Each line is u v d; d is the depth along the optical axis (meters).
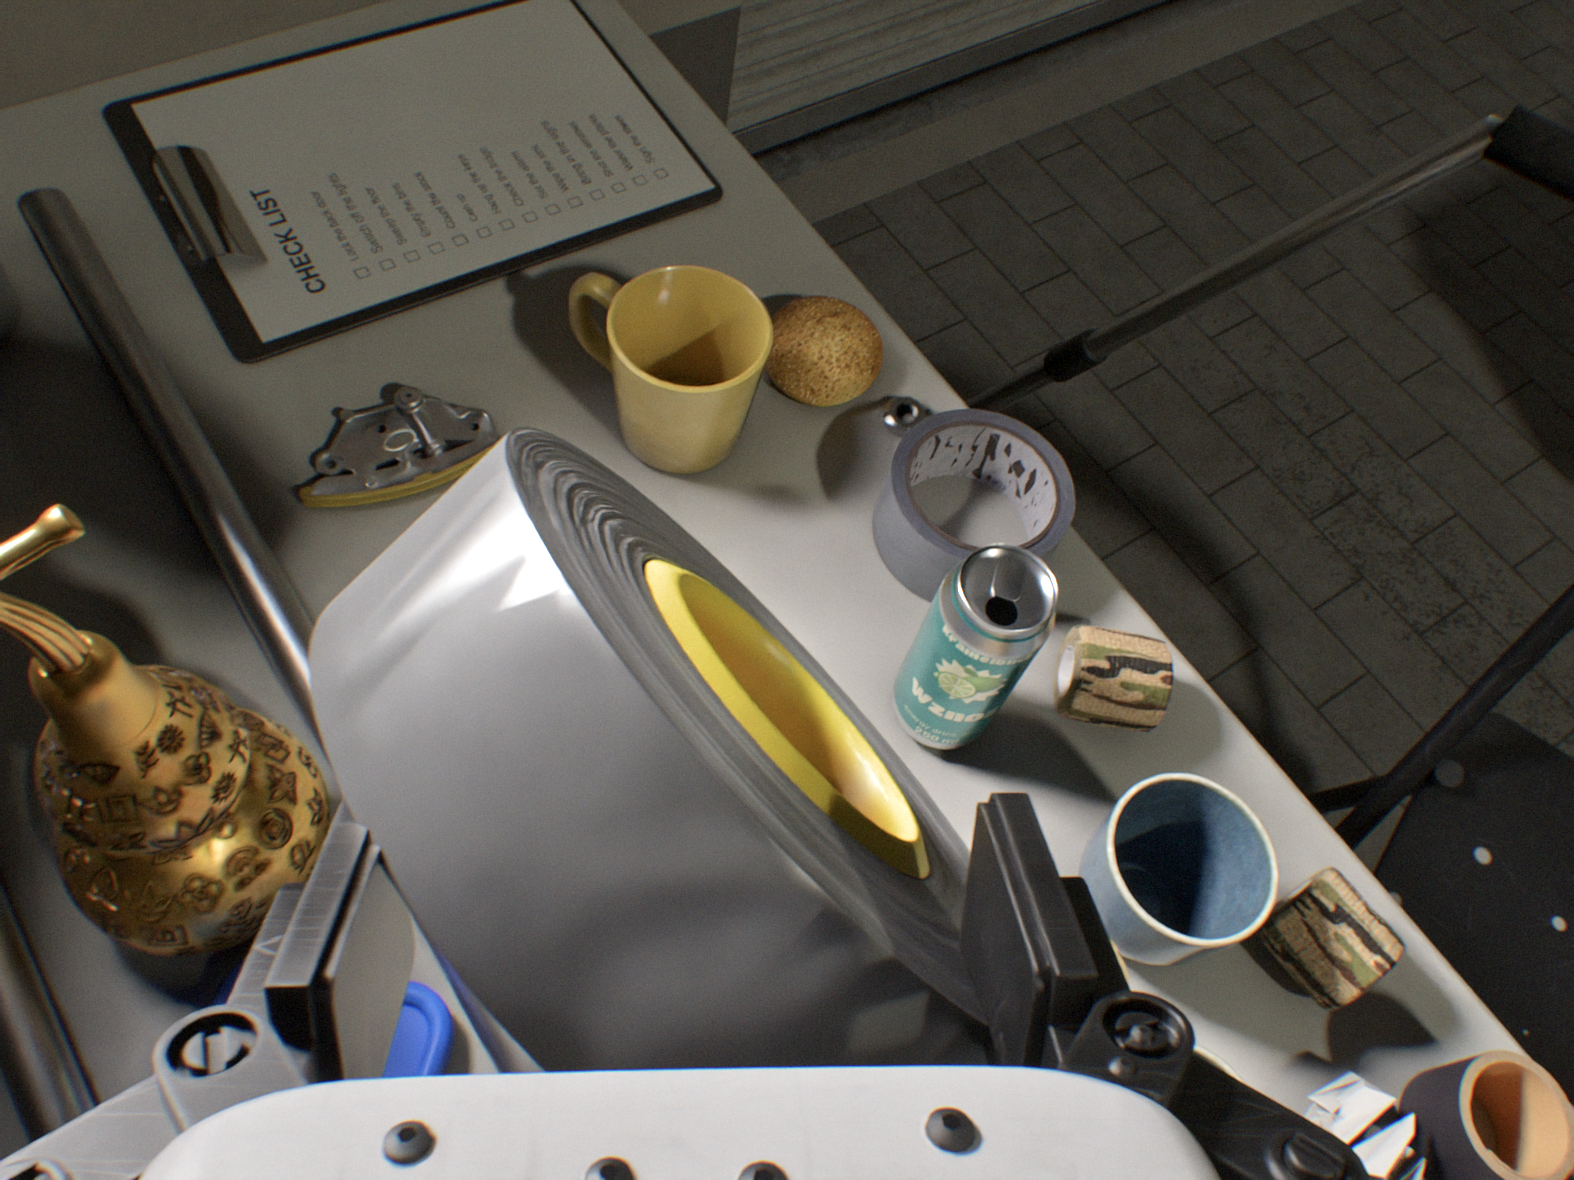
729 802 0.163
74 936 0.564
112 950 0.563
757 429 0.753
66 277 0.712
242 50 0.847
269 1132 0.116
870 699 0.676
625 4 1.340
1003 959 0.173
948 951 0.194
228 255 0.756
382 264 0.769
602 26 0.910
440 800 0.171
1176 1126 0.123
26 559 0.370
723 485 0.730
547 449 0.229
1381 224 2.048
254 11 1.107
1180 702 0.702
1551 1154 0.567
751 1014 0.168
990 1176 0.115
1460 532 1.754
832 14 1.768
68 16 1.019
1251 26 2.262
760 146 1.895
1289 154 2.102
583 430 0.735
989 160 1.992
